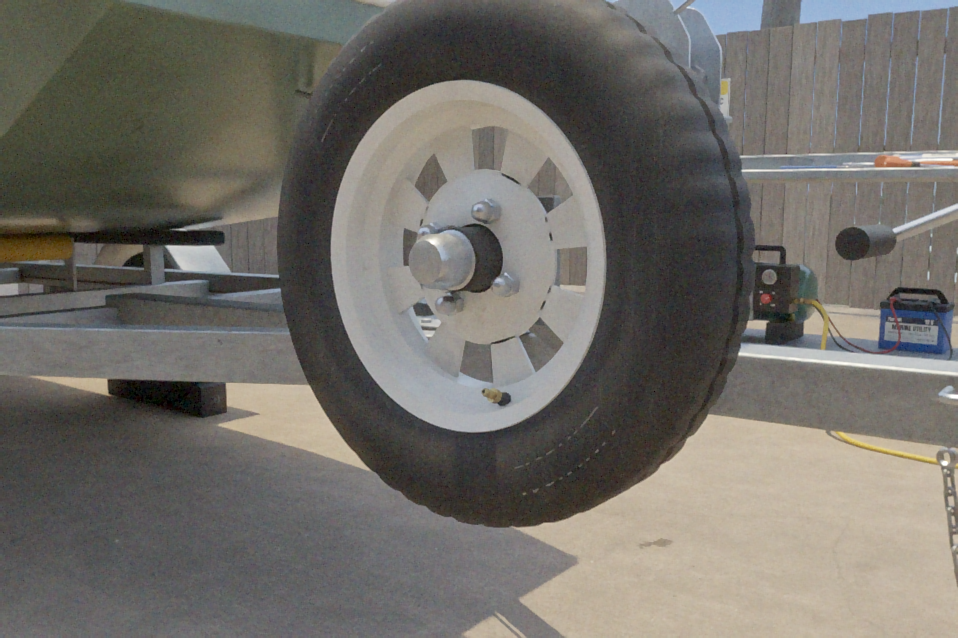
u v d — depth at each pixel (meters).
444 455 0.861
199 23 1.200
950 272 5.171
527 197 0.833
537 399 0.798
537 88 0.755
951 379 0.888
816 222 5.604
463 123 0.853
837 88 5.454
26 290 5.259
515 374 0.863
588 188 0.741
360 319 0.932
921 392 0.906
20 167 1.373
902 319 2.894
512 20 0.756
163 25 1.172
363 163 0.900
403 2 0.835
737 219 0.722
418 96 0.843
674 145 0.685
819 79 5.503
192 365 1.278
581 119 0.731
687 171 0.685
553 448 0.779
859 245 0.726
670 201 0.689
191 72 1.292
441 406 0.877
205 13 1.197
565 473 0.773
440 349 0.918
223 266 2.897
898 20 5.199
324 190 0.926
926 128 5.169
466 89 0.809
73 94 1.222
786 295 2.911
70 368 1.322
